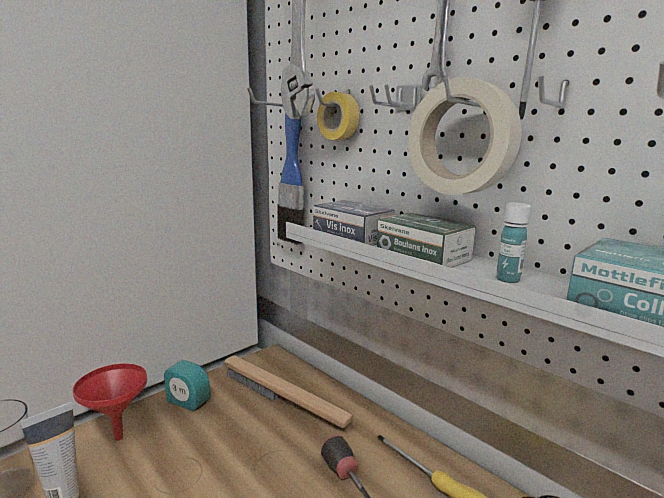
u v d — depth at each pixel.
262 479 0.552
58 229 0.590
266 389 0.712
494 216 0.481
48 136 0.560
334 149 0.638
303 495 0.529
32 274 0.580
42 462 0.441
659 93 0.292
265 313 0.897
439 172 0.454
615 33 0.373
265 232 0.845
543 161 0.434
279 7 0.666
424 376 0.625
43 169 0.563
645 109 0.368
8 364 0.583
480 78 0.464
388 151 0.568
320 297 0.761
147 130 0.643
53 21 0.538
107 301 0.655
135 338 0.698
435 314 0.562
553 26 0.406
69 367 0.638
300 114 0.562
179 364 0.689
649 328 0.310
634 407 0.437
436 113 0.456
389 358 0.669
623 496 0.460
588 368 0.439
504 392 0.538
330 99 0.586
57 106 0.560
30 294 0.583
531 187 0.447
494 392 0.548
